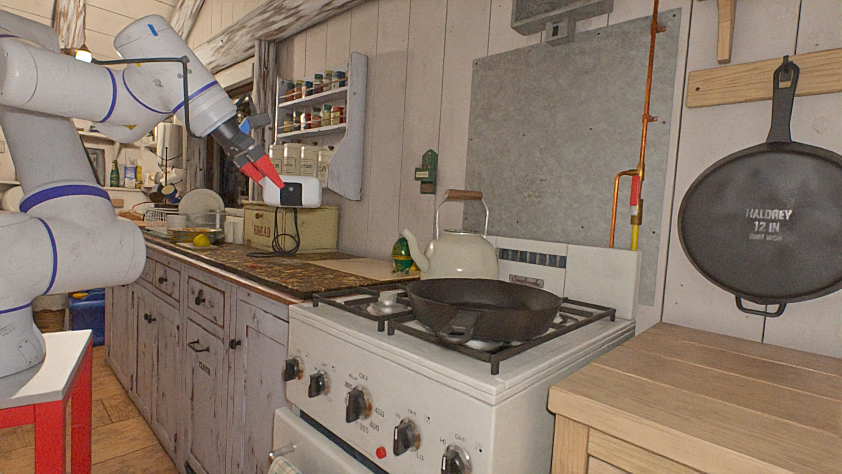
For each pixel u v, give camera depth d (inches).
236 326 50.06
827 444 17.18
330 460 27.83
